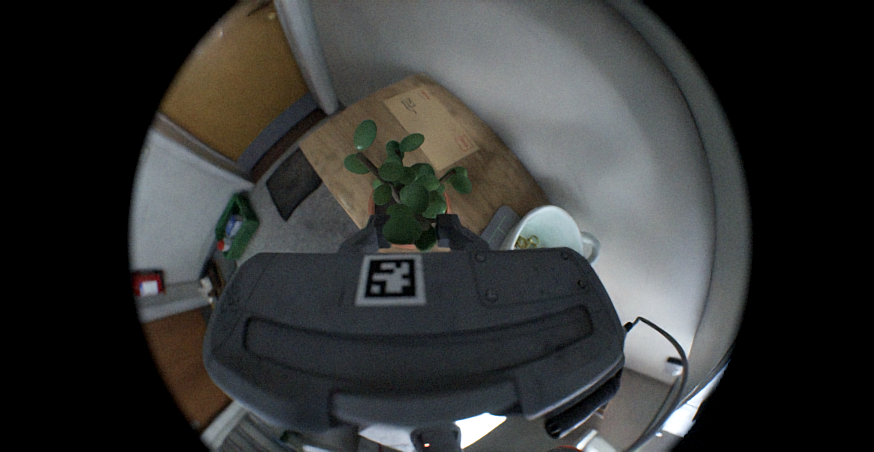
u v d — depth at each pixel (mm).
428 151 323
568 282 69
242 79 258
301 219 958
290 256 66
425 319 54
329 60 535
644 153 123
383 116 309
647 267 209
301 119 953
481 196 340
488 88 272
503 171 354
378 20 215
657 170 115
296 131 945
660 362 187
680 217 102
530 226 335
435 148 325
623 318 344
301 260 65
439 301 60
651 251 188
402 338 50
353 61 451
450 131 334
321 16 216
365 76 505
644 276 224
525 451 404
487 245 97
